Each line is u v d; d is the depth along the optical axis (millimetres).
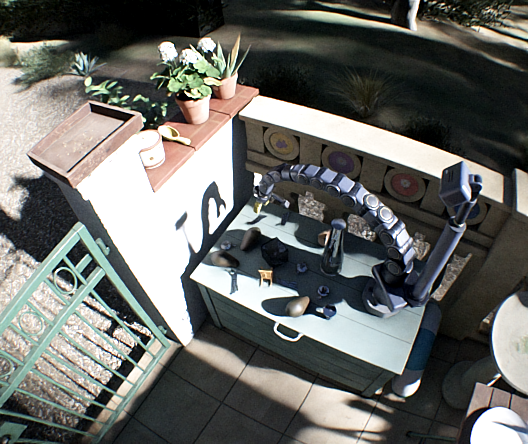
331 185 1045
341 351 1159
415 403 1421
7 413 777
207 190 1427
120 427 1407
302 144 1364
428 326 1252
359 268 1373
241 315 1465
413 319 1205
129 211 1034
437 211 1229
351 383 1437
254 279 1371
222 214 1617
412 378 1200
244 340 1735
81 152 860
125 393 1539
